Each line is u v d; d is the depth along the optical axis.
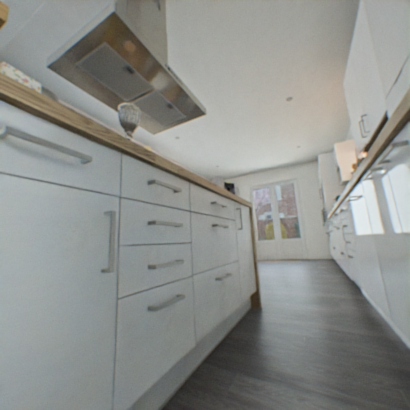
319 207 5.213
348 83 2.090
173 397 0.757
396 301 0.866
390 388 0.755
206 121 3.392
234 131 3.751
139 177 0.691
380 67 1.241
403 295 0.779
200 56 2.203
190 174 0.955
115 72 1.261
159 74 1.291
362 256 1.369
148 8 1.444
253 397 0.736
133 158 0.678
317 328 1.249
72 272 0.462
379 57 1.238
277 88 2.734
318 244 5.098
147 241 0.682
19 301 0.378
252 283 1.628
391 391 0.741
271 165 5.587
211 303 1.003
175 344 0.731
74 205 0.487
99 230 0.535
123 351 0.547
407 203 0.625
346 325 1.272
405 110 0.517
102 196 0.557
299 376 0.832
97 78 1.298
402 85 1.026
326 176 3.895
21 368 0.370
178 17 1.822
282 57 2.274
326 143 4.442
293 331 1.225
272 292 2.148
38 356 0.392
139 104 1.554
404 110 0.522
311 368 0.878
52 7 1.719
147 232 0.688
